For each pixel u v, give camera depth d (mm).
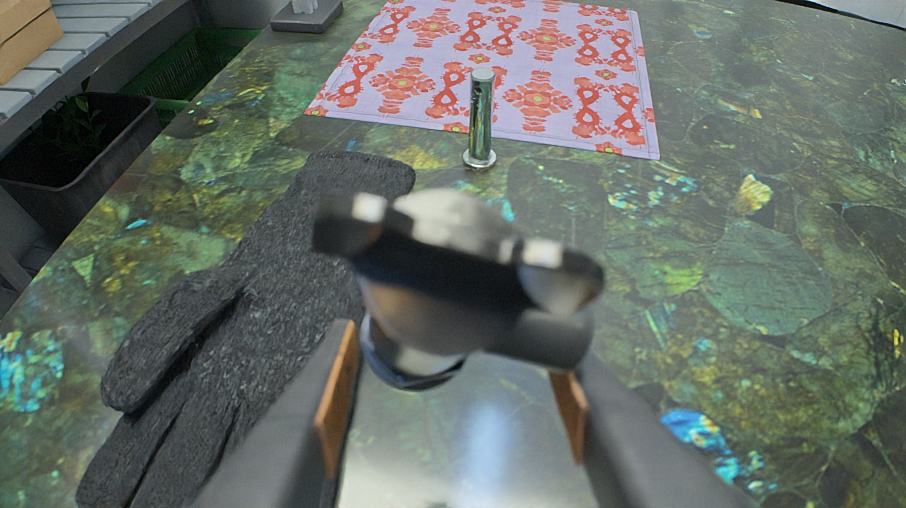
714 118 400
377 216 56
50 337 261
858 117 412
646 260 300
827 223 322
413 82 428
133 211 327
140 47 1312
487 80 301
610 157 363
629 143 374
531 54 462
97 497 195
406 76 434
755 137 385
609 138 377
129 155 979
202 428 216
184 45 1397
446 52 463
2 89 690
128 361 217
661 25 515
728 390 244
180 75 1410
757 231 316
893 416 230
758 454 222
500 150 367
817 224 321
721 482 64
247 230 315
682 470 67
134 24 848
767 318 272
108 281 288
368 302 68
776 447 223
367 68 444
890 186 350
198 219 322
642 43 485
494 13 522
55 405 235
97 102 1062
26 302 277
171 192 339
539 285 64
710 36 503
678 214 326
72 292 282
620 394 85
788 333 265
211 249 305
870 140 389
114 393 209
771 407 237
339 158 332
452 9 528
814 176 355
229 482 68
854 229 319
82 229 317
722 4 565
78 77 755
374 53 463
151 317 231
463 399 243
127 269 294
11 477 209
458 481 217
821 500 206
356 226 58
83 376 246
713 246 307
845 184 350
